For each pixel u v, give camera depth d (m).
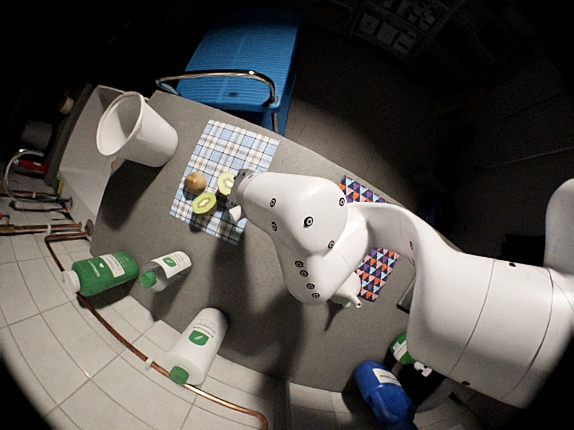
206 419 0.195
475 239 0.826
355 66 1.351
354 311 0.408
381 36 1.182
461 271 0.067
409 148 1.327
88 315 0.242
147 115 0.278
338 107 1.337
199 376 0.217
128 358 0.231
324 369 0.403
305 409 0.311
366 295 0.405
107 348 0.212
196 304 0.410
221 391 0.291
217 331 0.336
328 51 1.356
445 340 0.054
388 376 0.328
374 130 1.331
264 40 0.620
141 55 1.373
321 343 0.406
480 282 0.054
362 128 1.332
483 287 0.050
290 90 1.148
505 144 0.662
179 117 0.423
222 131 0.420
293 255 0.160
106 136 0.275
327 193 0.145
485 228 0.763
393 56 1.358
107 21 0.878
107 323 0.252
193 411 0.201
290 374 0.403
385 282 0.406
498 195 0.703
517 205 0.520
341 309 0.409
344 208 0.160
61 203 0.397
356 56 1.355
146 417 0.129
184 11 1.395
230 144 0.418
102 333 0.235
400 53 1.237
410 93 1.344
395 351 0.365
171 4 1.358
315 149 1.327
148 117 0.282
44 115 0.421
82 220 0.457
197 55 0.621
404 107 1.339
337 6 1.174
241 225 0.413
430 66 1.141
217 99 0.612
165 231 0.415
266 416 0.259
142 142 0.293
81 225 0.452
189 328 0.307
